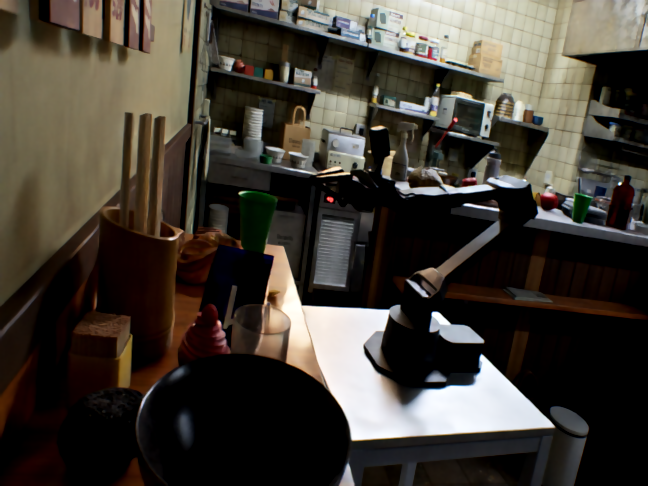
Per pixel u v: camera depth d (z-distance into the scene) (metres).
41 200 0.455
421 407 0.883
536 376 2.353
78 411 0.379
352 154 3.333
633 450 2.480
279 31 3.387
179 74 1.528
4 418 0.375
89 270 0.582
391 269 2.039
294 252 3.236
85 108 0.569
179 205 1.928
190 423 0.406
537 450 0.913
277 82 3.228
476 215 1.925
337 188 0.933
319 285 3.289
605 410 2.513
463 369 1.040
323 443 0.401
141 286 0.524
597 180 3.588
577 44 3.145
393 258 2.030
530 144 4.004
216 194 3.345
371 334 1.127
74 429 0.371
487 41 3.546
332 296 3.599
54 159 0.480
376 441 0.774
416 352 0.977
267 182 3.046
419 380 0.953
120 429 0.386
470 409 0.910
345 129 3.323
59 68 0.473
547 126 3.843
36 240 0.451
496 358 2.271
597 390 2.468
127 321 0.479
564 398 2.427
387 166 3.468
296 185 3.658
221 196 3.338
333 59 3.511
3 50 0.356
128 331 0.488
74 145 0.540
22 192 0.411
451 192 0.974
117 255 0.511
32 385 0.429
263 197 0.972
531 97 3.950
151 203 0.533
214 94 3.351
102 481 0.385
